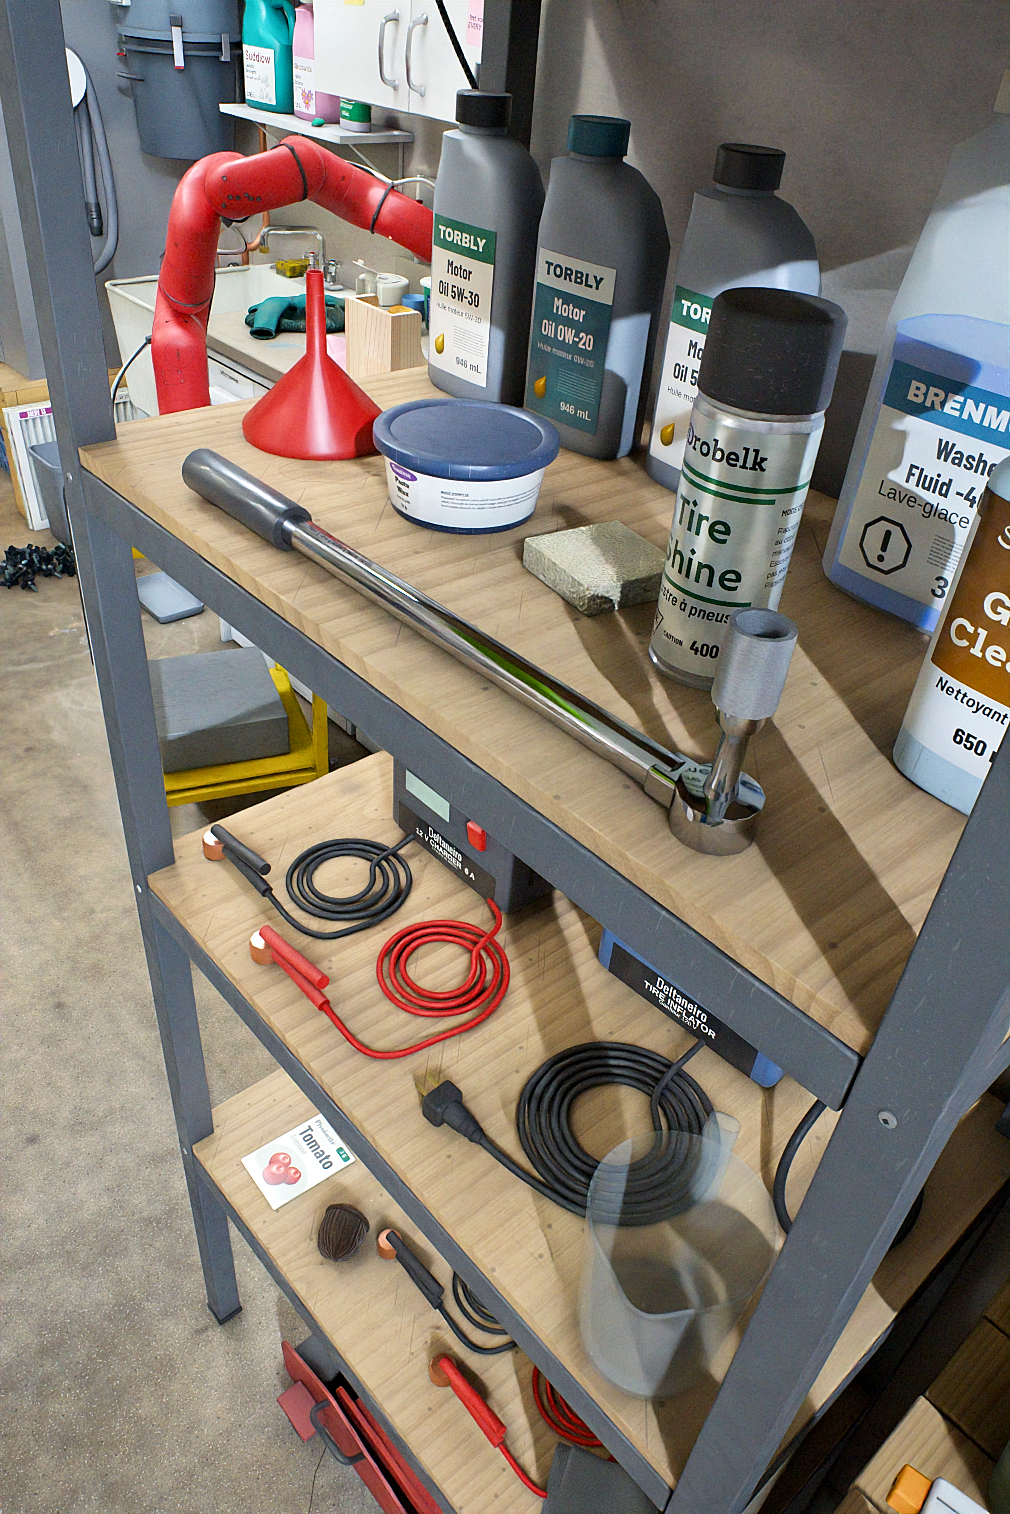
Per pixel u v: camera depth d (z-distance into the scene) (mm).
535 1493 1060
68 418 798
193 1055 1259
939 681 517
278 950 960
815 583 726
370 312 2082
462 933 1036
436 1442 1096
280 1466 1468
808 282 715
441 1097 864
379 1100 886
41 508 3613
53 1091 1912
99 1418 1496
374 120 2860
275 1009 952
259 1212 1281
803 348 496
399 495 745
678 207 897
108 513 807
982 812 343
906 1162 422
